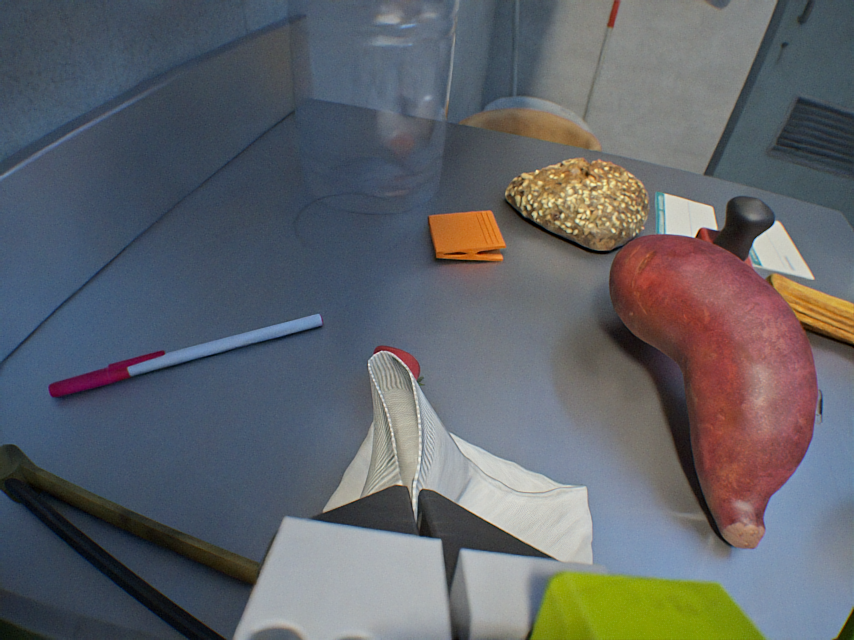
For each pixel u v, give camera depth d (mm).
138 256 318
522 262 347
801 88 1793
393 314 298
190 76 340
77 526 189
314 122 492
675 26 1749
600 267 350
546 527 200
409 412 192
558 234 367
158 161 332
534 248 361
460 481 179
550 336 295
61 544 182
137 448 219
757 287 217
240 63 394
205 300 293
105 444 218
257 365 261
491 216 362
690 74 1850
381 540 66
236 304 293
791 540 209
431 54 1089
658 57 1843
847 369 295
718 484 204
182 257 321
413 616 53
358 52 684
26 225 241
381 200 392
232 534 195
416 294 313
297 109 514
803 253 394
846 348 310
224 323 281
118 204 306
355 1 627
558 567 68
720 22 1692
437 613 54
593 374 276
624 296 258
